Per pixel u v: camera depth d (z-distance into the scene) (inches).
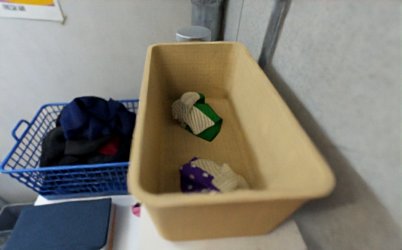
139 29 34.06
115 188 35.35
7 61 36.43
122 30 33.99
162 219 7.33
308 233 11.37
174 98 17.16
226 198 6.08
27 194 66.21
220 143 13.95
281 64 13.33
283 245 9.60
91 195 36.58
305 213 11.54
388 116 6.95
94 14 32.14
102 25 33.28
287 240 9.76
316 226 10.69
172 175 12.13
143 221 10.37
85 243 28.83
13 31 33.23
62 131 30.74
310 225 11.16
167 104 17.02
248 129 12.95
